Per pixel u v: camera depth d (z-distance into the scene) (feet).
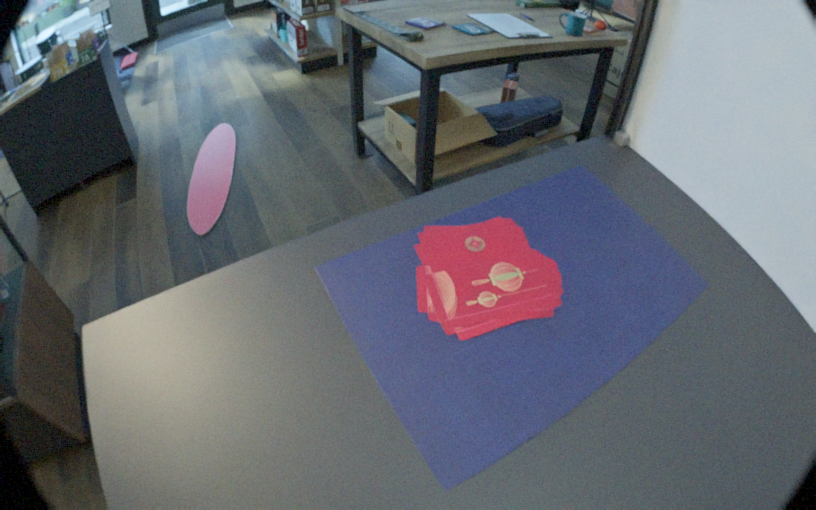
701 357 1.672
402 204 2.343
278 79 9.232
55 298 3.674
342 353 1.698
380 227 2.213
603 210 2.382
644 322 1.825
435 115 4.573
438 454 1.407
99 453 1.199
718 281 2.017
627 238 2.225
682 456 1.329
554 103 6.544
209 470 1.274
